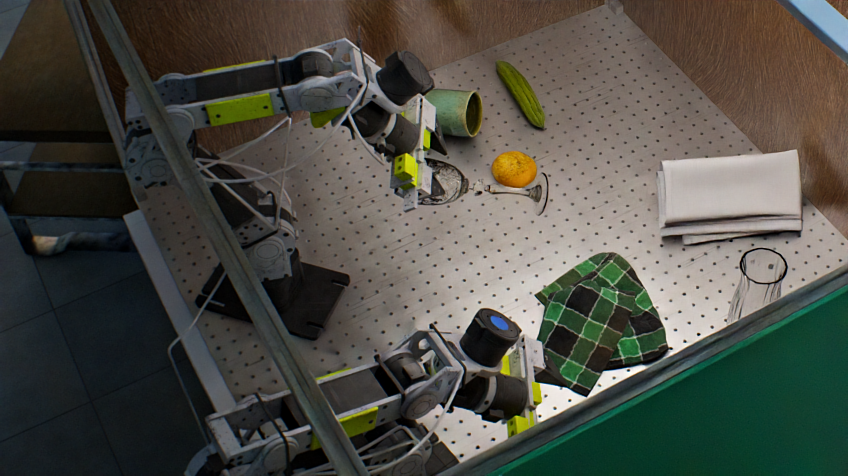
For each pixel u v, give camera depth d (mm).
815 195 2101
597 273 1956
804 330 1109
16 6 3631
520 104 2220
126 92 1614
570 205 2095
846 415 1305
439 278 1978
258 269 1864
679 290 1983
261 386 1824
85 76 2794
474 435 1787
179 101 1654
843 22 1335
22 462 2598
